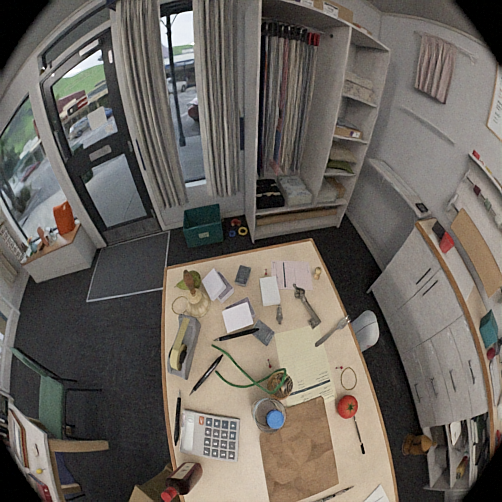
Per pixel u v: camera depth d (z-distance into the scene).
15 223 0.890
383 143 1.354
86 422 0.711
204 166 1.561
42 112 0.490
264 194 1.687
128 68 0.692
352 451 0.274
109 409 0.864
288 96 0.997
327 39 0.813
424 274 0.832
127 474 0.574
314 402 0.368
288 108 1.061
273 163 1.478
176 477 0.184
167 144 1.229
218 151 1.488
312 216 1.993
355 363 0.421
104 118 0.964
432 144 0.792
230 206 2.053
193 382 0.398
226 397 0.382
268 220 1.890
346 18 0.580
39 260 1.210
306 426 0.334
